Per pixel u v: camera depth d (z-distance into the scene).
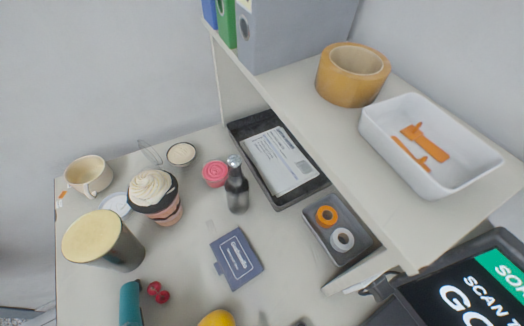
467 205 0.246
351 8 0.386
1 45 0.407
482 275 0.282
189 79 0.634
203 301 0.456
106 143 0.648
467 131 0.266
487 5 0.274
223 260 0.491
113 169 0.627
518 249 0.254
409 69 0.381
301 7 0.327
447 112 0.339
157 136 0.719
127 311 0.385
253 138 0.718
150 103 0.627
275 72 0.376
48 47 0.440
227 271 0.479
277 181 0.628
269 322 0.441
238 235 0.525
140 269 0.483
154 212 0.441
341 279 0.371
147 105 0.627
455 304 0.318
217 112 0.771
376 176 0.261
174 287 0.467
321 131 0.300
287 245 0.531
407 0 0.347
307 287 0.481
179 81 0.623
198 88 0.668
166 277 0.477
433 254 0.212
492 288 0.277
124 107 0.599
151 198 0.432
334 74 0.304
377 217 0.231
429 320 0.357
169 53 0.558
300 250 0.526
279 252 0.521
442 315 0.337
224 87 0.626
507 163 0.285
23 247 0.775
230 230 0.544
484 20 0.281
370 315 0.458
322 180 0.642
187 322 0.434
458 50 0.314
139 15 0.474
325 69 0.315
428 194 0.232
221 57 0.557
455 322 0.324
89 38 0.461
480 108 0.316
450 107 0.348
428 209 0.240
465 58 0.310
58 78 0.483
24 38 0.415
